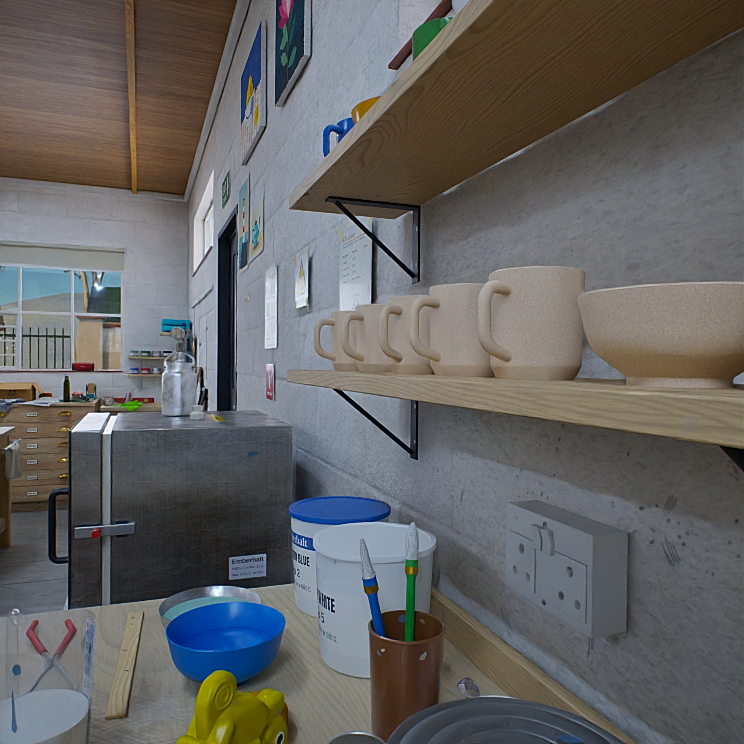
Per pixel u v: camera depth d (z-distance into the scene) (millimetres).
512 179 814
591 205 673
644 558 601
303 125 1845
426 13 1209
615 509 635
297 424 1909
